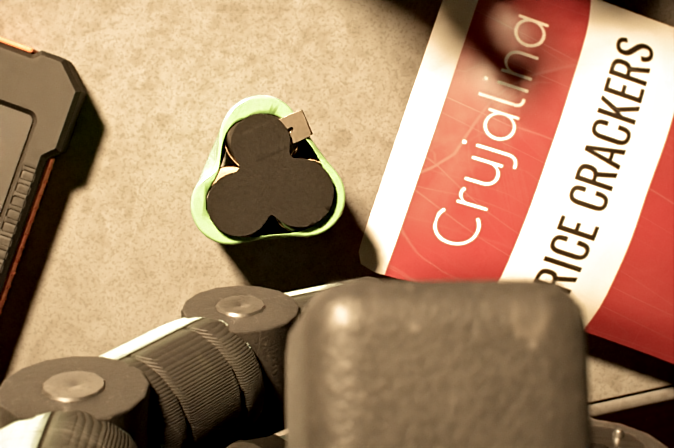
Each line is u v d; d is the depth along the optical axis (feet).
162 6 1.334
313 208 1.198
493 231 1.282
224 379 0.679
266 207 1.195
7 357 1.341
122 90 1.336
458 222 1.288
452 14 1.300
